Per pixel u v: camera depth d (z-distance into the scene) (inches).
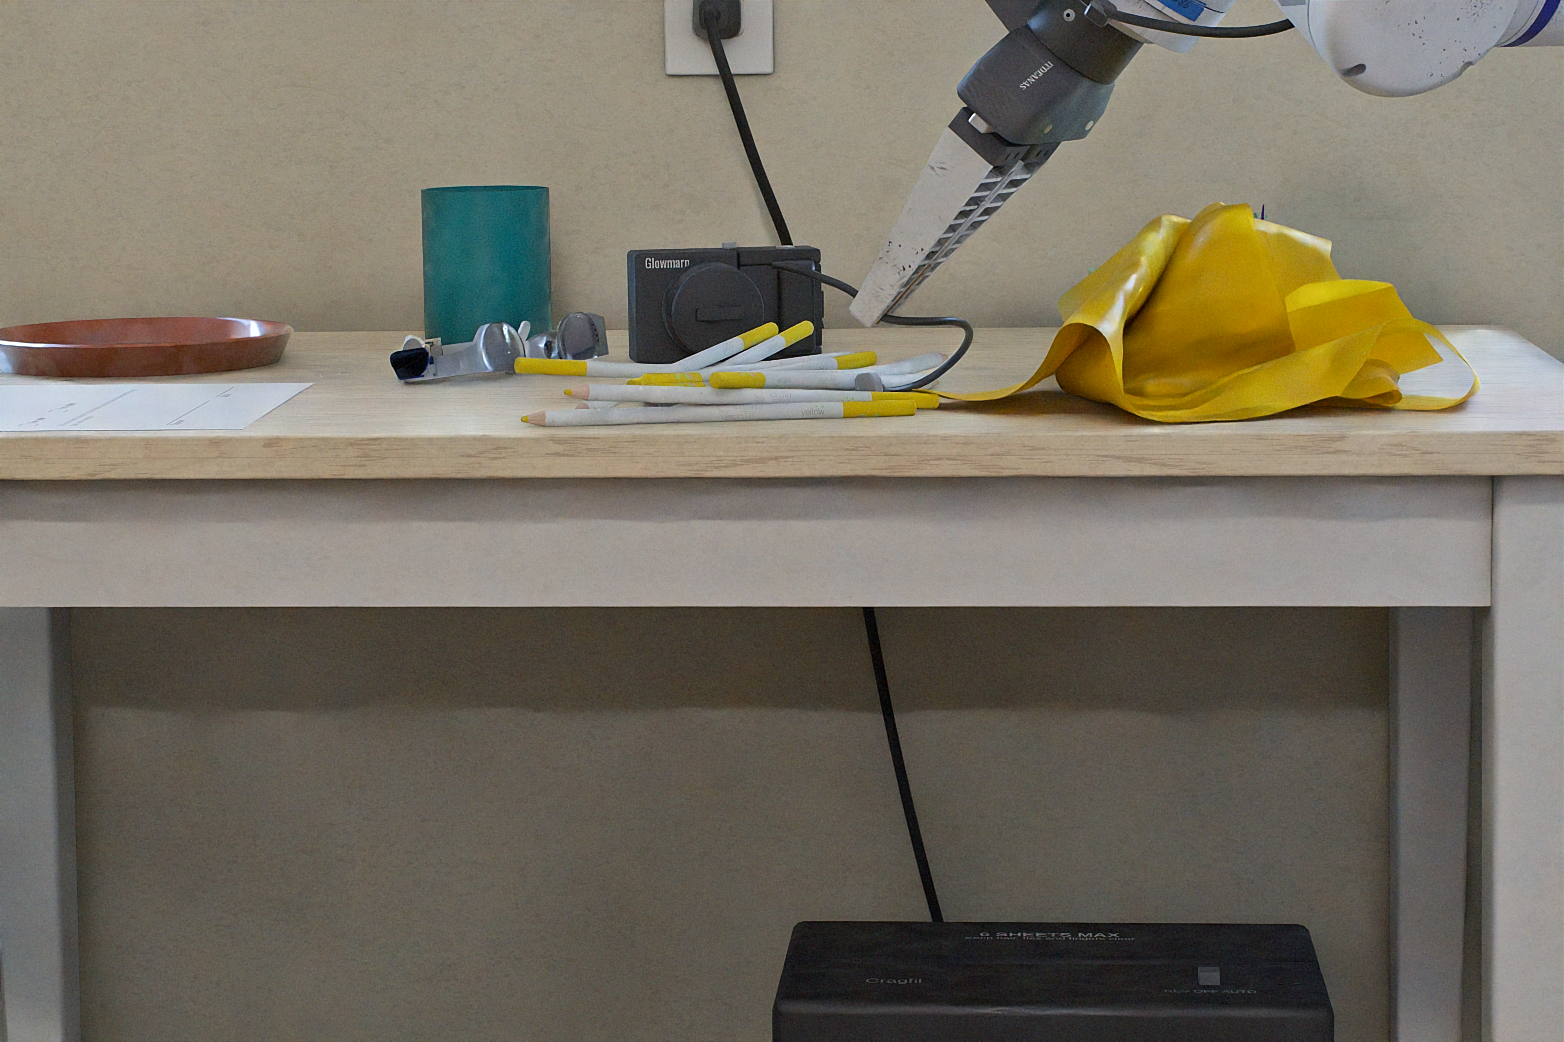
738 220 89.26
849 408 69.18
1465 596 67.91
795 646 90.74
